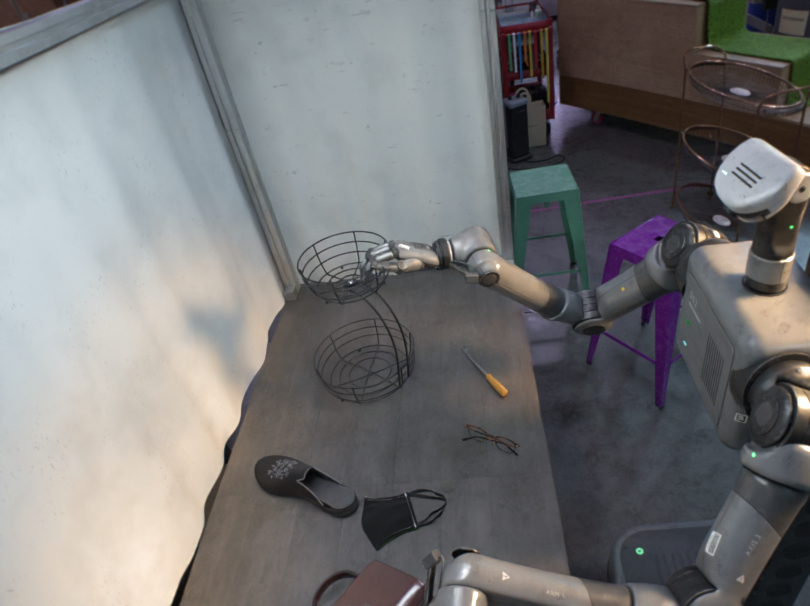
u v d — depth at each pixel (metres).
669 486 2.031
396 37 1.543
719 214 3.316
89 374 1.009
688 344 1.065
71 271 1.002
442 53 1.571
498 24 4.214
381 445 1.420
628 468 2.118
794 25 3.950
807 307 0.844
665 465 2.100
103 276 1.081
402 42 1.548
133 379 1.153
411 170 1.785
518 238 2.687
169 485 1.209
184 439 1.305
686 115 3.859
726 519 0.783
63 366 0.943
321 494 1.304
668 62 3.779
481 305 1.792
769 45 3.475
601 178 3.888
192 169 1.480
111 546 1.024
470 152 1.748
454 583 0.781
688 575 0.810
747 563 0.753
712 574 0.772
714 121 3.710
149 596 1.113
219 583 1.201
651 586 0.808
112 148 1.158
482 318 1.741
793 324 0.822
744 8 3.663
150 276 1.238
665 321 2.100
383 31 1.541
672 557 1.582
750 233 3.122
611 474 2.110
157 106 1.329
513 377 1.526
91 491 0.986
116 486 1.050
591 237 3.350
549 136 4.576
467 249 1.165
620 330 2.698
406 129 1.704
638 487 2.050
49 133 0.976
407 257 1.142
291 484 1.317
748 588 0.761
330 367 1.682
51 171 0.969
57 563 0.875
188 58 1.493
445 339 1.693
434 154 1.736
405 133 1.712
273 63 1.601
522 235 2.678
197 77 1.538
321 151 1.744
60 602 0.864
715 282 0.935
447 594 0.768
